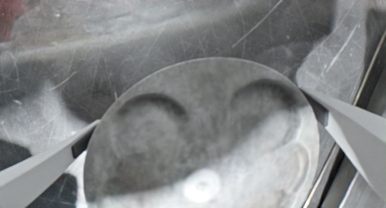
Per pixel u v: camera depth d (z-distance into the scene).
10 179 0.057
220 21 0.104
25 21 0.179
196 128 0.063
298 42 0.076
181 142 0.065
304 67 0.071
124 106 0.081
